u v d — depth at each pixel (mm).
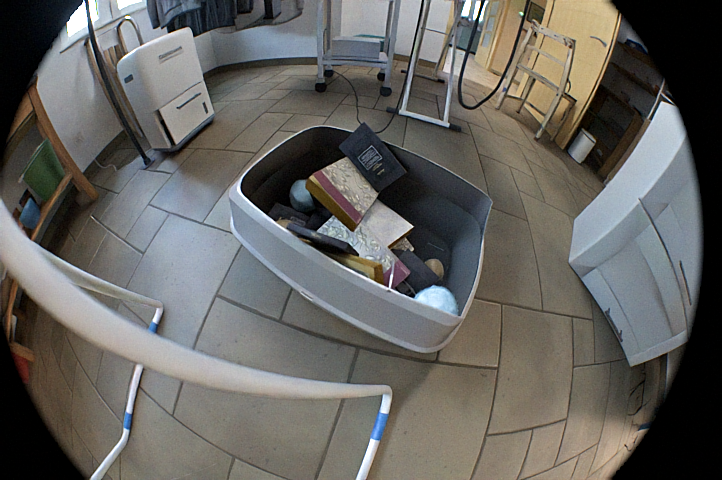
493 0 1613
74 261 423
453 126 877
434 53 1576
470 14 3472
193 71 599
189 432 260
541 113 1090
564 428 228
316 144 518
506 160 811
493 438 274
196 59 576
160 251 494
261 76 1323
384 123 869
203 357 86
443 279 465
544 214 642
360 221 372
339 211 339
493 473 214
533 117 1373
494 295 468
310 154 538
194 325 400
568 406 266
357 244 378
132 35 494
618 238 305
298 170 536
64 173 404
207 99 764
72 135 463
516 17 1406
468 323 432
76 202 616
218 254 502
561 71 811
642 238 212
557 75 881
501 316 439
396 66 1568
